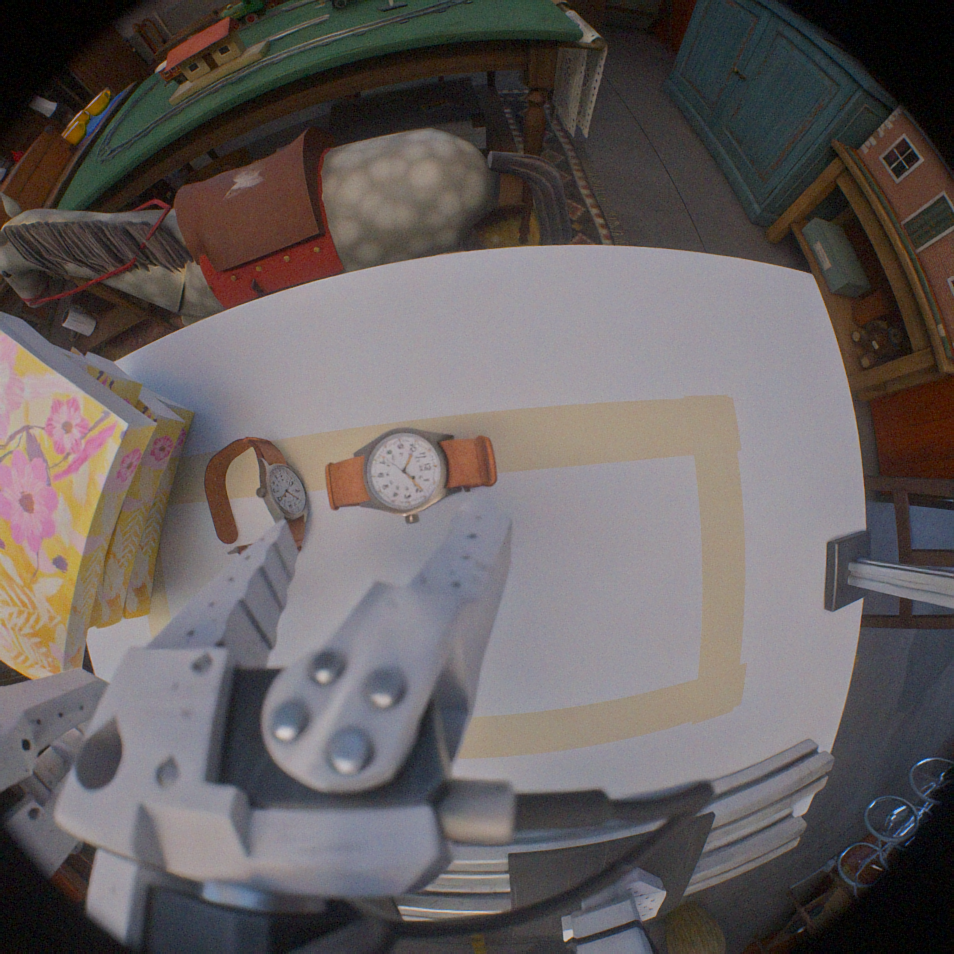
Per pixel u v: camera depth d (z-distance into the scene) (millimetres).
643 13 834
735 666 191
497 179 369
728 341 205
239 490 228
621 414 209
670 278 211
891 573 130
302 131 916
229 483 229
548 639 205
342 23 316
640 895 127
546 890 147
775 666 187
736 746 185
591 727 199
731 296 206
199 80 316
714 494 201
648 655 199
